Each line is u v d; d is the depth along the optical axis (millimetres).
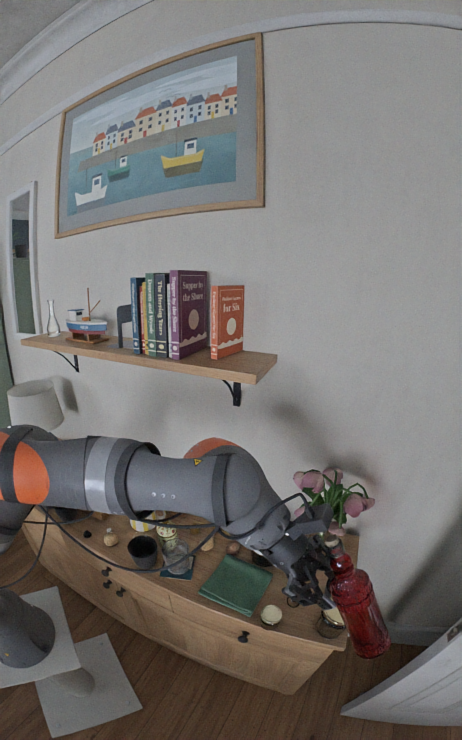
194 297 764
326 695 727
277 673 672
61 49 759
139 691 756
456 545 712
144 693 750
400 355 674
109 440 450
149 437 1123
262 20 482
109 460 412
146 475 389
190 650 851
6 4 402
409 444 718
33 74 867
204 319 836
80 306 1090
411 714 457
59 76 823
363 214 615
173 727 608
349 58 471
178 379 981
